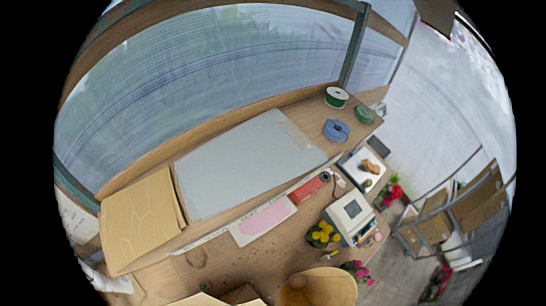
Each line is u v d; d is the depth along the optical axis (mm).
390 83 1281
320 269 409
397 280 1100
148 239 203
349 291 324
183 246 223
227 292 494
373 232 745
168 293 382
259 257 639
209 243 641
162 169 330
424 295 730
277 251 668
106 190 210
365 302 980
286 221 768
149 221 229
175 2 115
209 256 598
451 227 702
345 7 331
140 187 270
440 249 1162
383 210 1723
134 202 242
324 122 493
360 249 685
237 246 658
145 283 352
